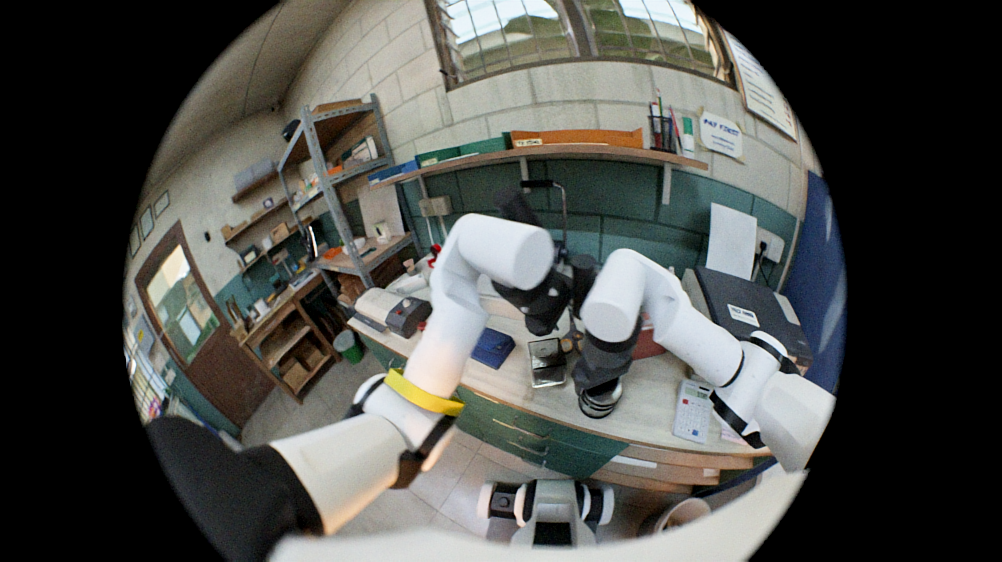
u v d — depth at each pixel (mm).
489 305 704
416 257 1377
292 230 1541
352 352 1684
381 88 680
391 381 262
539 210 806
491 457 1032
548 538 282
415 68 566
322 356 1677
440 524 755
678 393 371
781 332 180
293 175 1458
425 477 977
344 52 521
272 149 1127
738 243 366
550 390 487
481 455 1051
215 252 917
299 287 1384
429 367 251
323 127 705
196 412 624
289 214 1565
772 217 244
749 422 106
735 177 301
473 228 248
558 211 769
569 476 861
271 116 919
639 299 222
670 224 558
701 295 394
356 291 1456
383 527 725
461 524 752
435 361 251
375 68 596
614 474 739
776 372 86
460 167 838
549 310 359
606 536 549
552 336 613
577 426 407
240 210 1062
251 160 972
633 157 502
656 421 350
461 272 294
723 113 196
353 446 156
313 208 1763
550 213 790
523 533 271
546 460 762
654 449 454
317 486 93
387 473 170
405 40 457
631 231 660
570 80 427
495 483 818
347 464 133
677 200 495
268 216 1363
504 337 577
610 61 314
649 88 314
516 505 430
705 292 371
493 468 980
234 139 677
